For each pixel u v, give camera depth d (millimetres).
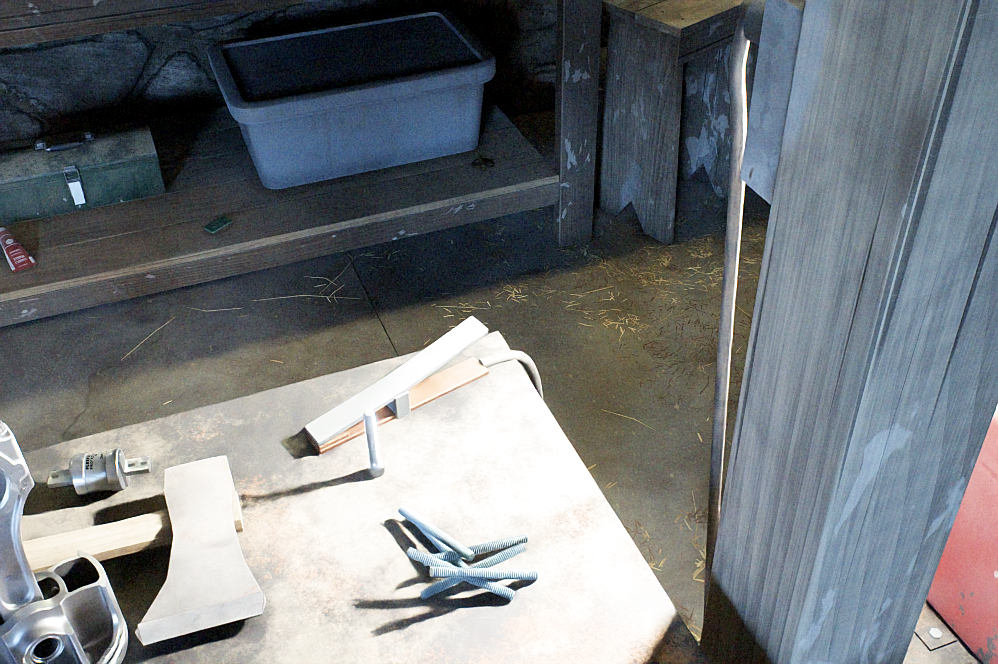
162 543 669
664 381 2097
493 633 625
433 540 677
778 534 576
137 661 616
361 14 2718
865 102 421
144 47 2572
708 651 709
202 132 2576
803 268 491
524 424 769
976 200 422
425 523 677
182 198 2322
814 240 477
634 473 1896
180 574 643
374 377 816
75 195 2254
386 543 682
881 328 449
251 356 2190
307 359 2178
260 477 732
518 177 2366
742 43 571
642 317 2268
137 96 2640
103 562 665
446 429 767
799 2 480
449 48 2417
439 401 792
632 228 2555
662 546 1760
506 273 2413
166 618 624
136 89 2637
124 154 2267
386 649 618
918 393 486
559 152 2343
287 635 627
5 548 562
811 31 443
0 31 1776
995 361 494
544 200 2395
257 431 770
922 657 968
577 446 1954
